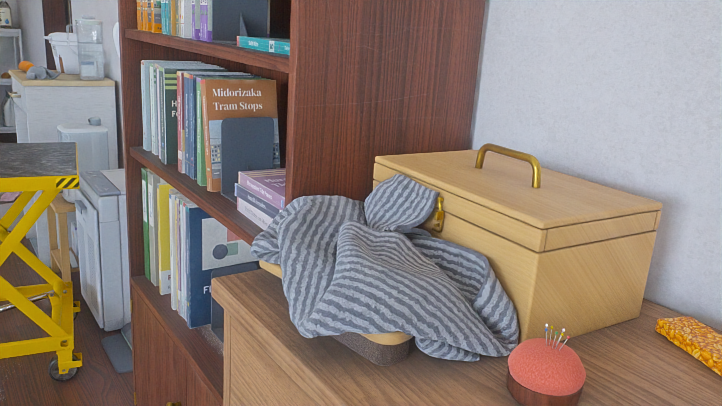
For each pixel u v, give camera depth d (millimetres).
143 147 1404
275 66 776
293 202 691
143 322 1432
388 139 825
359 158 805
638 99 703
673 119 672
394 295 512
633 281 631
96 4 2768
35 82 2382
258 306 621
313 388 507
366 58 770
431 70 836
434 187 654
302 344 554
